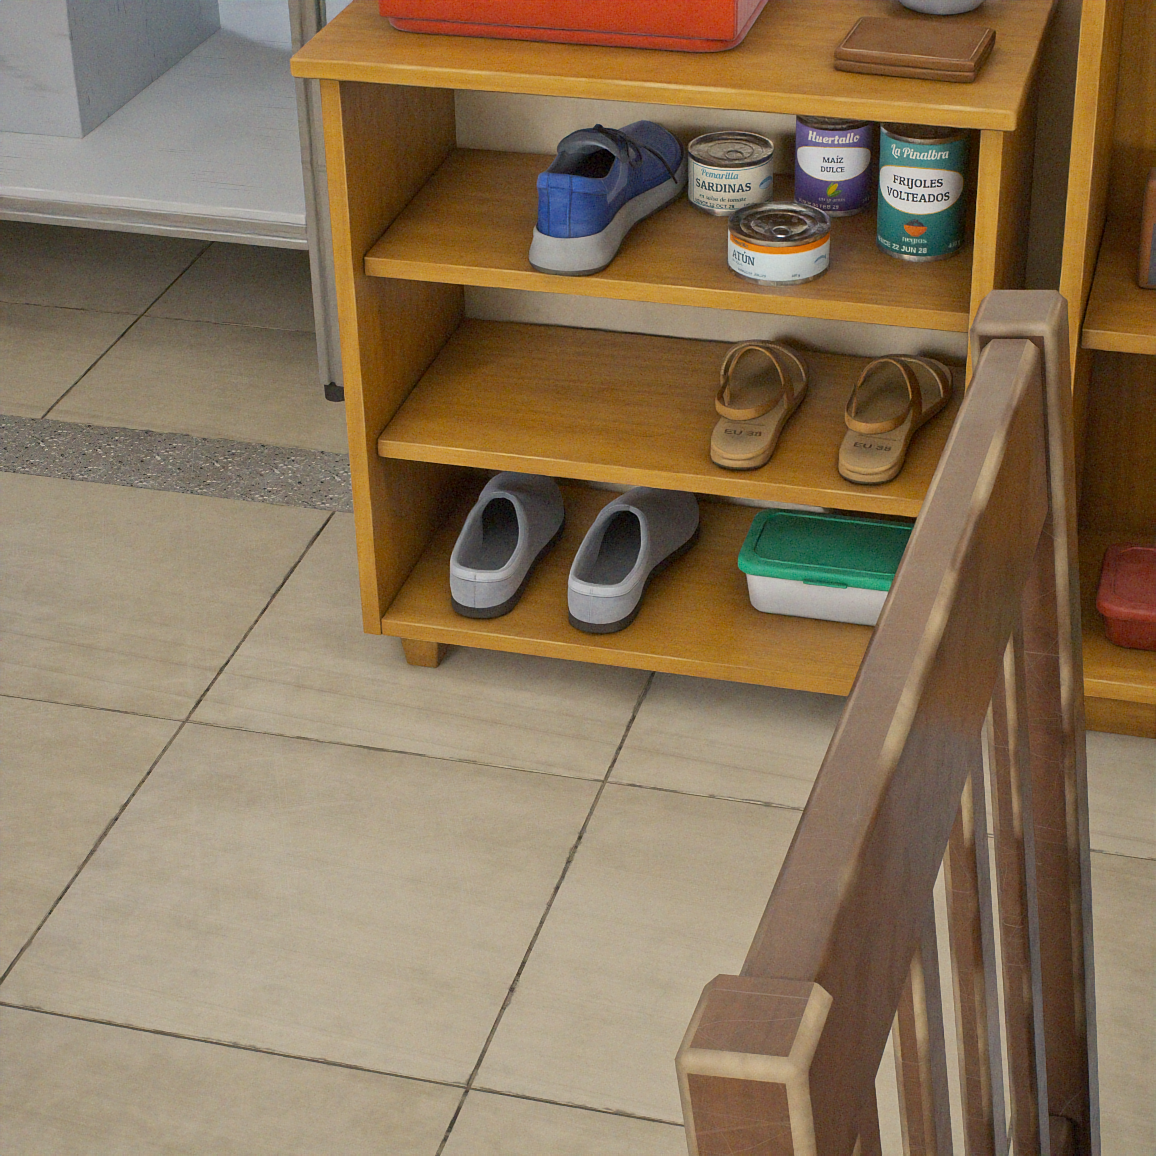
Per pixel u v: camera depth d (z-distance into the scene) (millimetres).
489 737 2254
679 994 1948
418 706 2299
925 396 2249
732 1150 558
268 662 2369
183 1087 1870
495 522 2429
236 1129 1831
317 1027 1924
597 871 2083
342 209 2091
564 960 1986
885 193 2090
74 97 2904
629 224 2157
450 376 2331
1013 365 840
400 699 2310
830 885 603
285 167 2837
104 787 2201
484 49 2001
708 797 2171
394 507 2304
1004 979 926
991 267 1961
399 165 2202
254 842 2128
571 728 2263
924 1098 741
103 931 2030
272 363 2917
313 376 2886
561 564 2379
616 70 1951
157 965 1992
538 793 2179
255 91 3053
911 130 2071
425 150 2267
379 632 2309
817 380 2306
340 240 2107
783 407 2229
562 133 2326
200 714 2296
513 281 2108
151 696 2324
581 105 2307
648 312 2398
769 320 2368
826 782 641
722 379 2286
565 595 2331
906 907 670
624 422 2244
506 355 2366
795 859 614
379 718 2284
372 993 1957
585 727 2264
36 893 2074
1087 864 990
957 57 1909
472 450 2207
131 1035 1922
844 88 1906
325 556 2535
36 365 2929
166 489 2663
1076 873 970
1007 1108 1830
